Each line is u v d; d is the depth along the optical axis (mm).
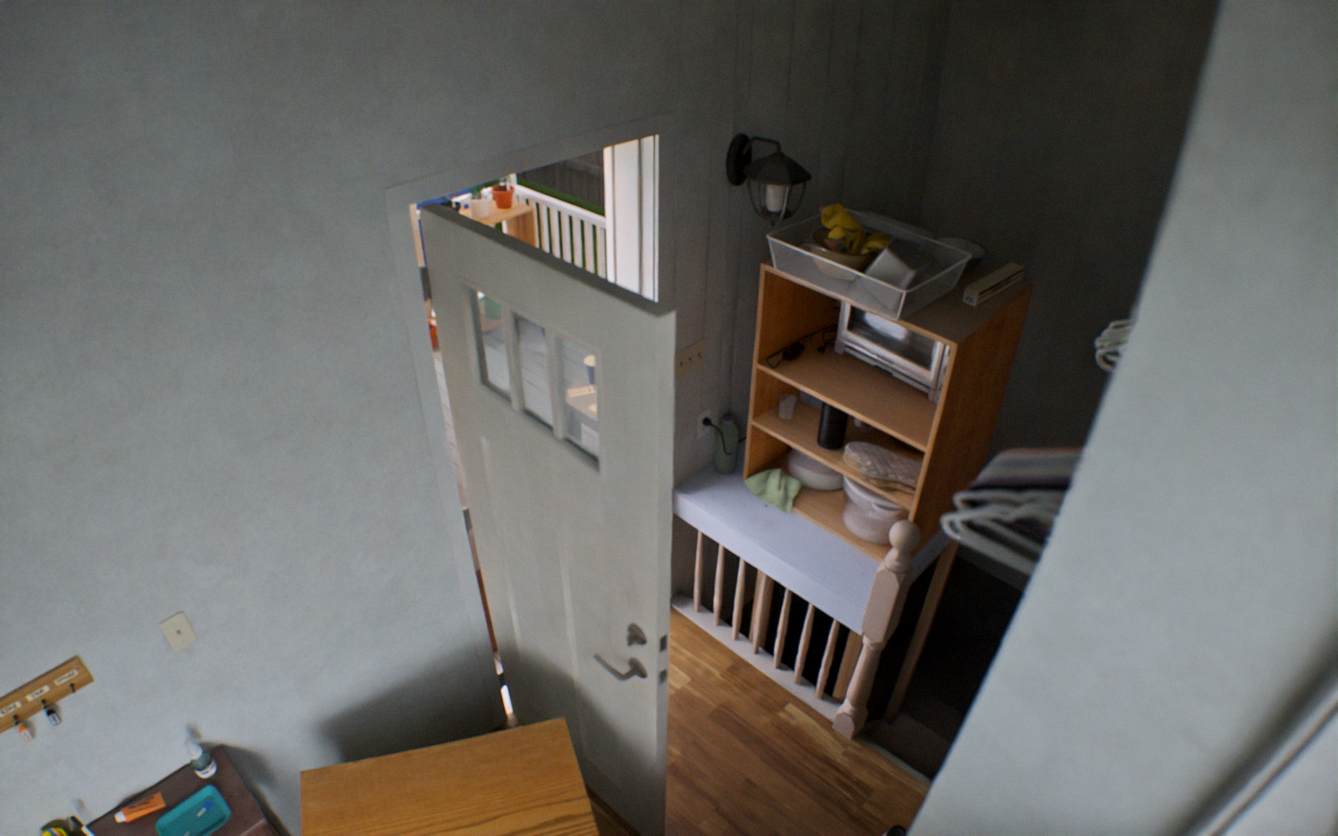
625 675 1980
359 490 2048
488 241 1655
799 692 3131
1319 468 538
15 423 1312
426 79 1677
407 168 1749
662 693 2033
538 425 1857
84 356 1374
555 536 2024
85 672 1604
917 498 2585
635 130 2201
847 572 2799
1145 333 612
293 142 1521
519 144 1946
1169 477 644
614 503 1736
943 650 4692
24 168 1150
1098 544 726
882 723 3229
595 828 1896
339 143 1598
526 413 1903
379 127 1650
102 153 1246
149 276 1414
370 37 1534
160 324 1472
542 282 1572
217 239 1491
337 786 1950
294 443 1839
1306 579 576
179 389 1561
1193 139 518
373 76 1582
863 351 2827
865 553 2873
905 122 3274
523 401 1899
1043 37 2927
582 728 2546
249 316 1618
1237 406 574
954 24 3176
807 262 2469
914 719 3450
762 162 2451
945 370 2547
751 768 2866
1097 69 2829
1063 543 757
